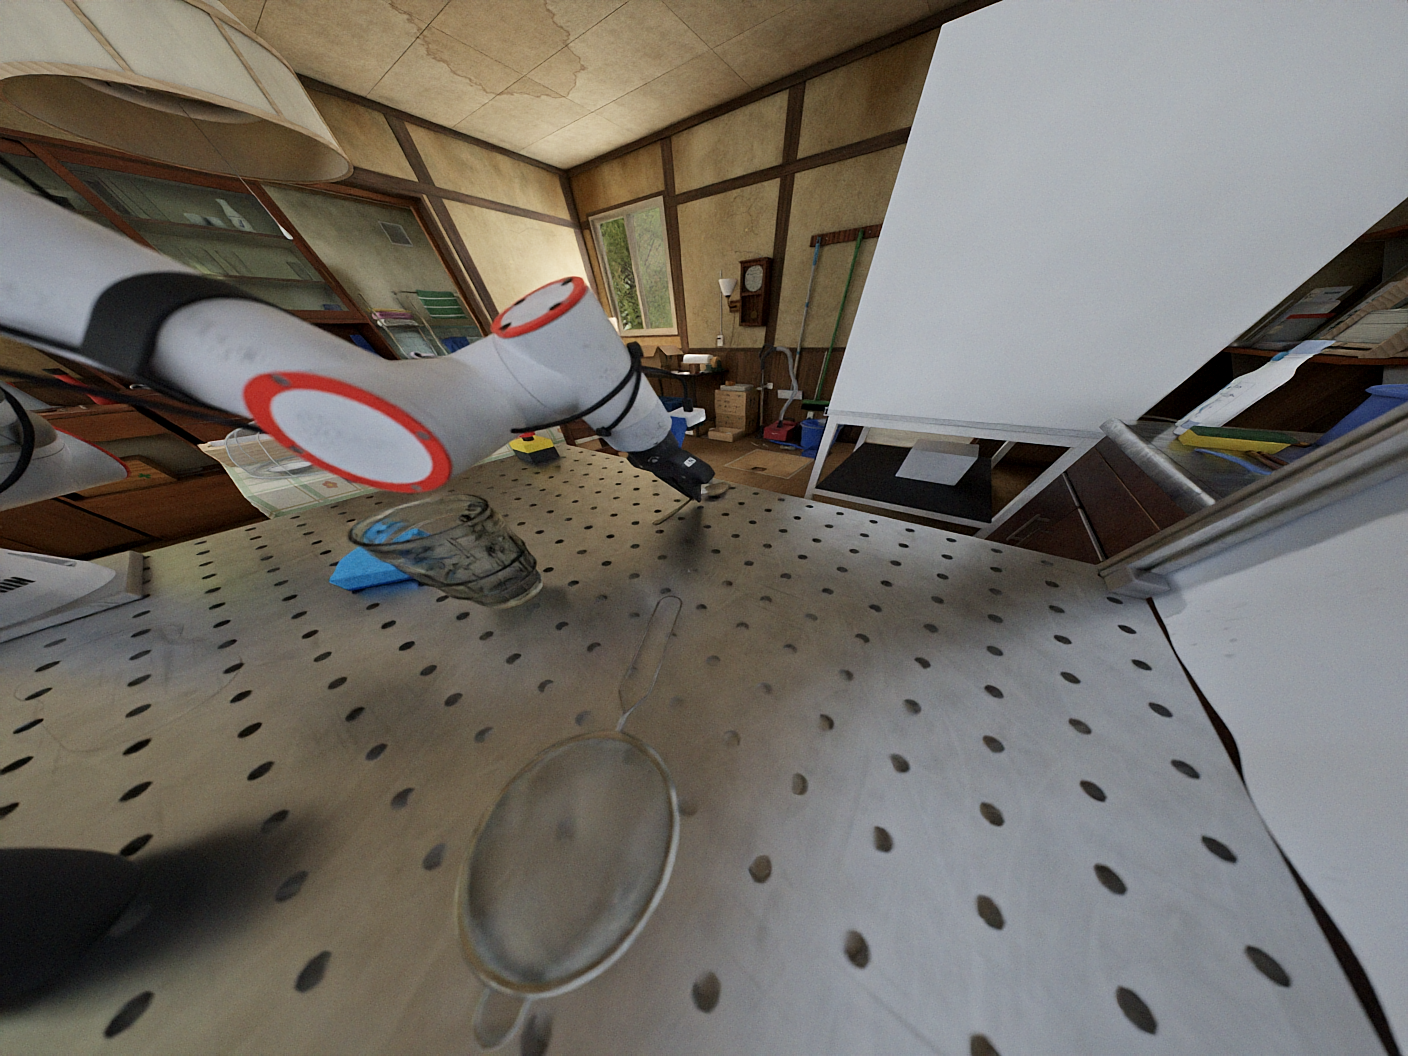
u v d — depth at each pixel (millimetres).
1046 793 175
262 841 166
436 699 230
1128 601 295
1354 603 180
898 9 1323
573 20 1332
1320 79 515
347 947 136
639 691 231
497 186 2279
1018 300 849
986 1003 121
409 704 227
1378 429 192
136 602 325
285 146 788
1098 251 733
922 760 190
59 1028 121
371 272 3179
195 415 144
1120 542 558
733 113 1852
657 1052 115
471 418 184
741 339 2793
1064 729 203
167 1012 124
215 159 770
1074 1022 118
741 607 300
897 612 290
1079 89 614
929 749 195
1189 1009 119
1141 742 196
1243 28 516
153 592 338
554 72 1589
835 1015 120
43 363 1440
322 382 130
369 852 161
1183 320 744
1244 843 157
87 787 188
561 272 2852
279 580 351
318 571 363
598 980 128
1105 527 616
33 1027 122
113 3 475
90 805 181
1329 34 492
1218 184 614
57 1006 125
